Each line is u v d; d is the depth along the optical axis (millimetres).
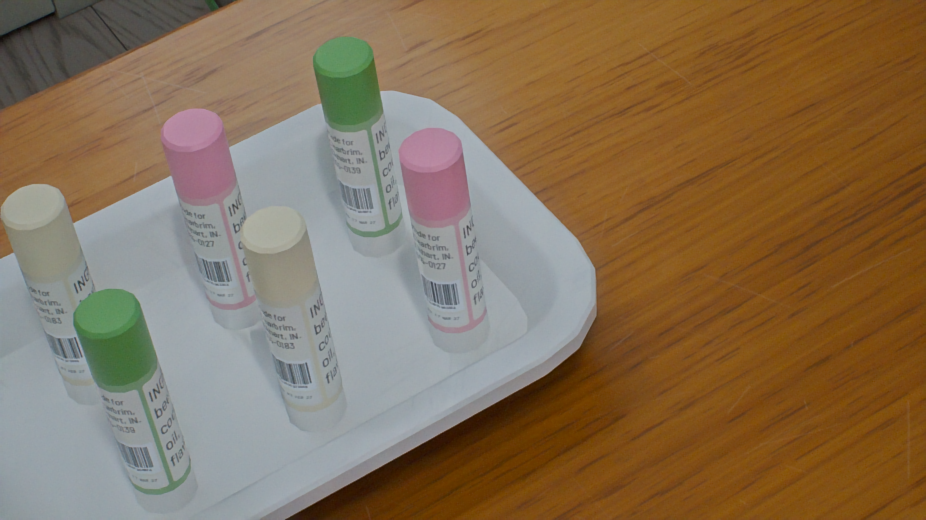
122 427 497
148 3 1893
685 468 518
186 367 554
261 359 553
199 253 543
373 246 572
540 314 537
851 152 589
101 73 649
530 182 594
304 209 587
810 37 625
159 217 568
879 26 625
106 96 641
